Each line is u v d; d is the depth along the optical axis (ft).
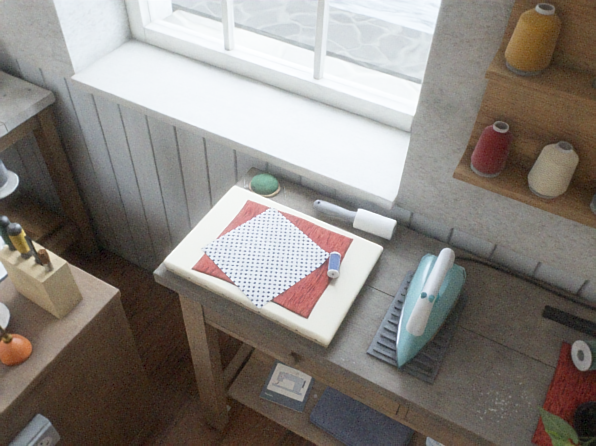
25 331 4.259
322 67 5.392
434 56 3.659
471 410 3.600
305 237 4.430
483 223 4.362
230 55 5.722
